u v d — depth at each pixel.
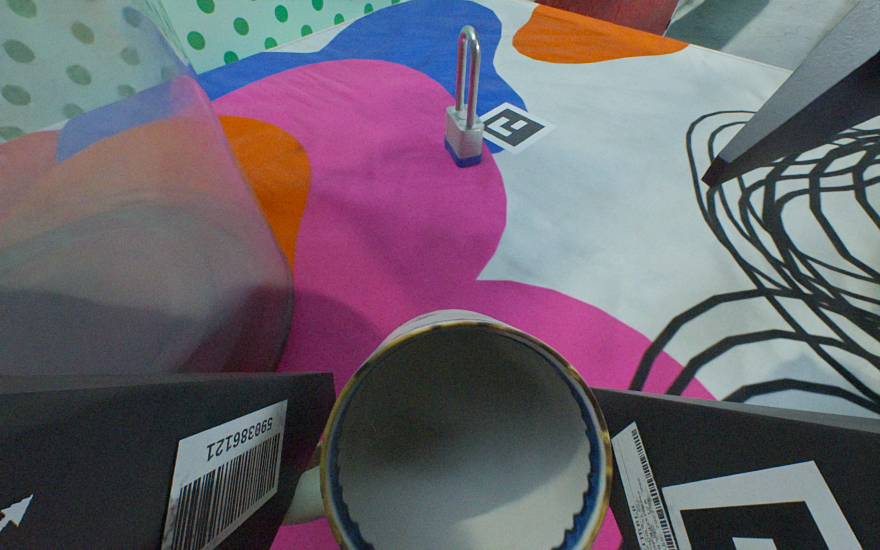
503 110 0.356
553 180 0.290
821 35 2.438
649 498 0.058
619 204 0.271
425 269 0.236
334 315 0.216
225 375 0.058
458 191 0.283
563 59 0.424
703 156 0.306
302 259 0.243
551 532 0.078
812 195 0.274
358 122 0.347
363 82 0.396
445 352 0.134
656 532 0.056
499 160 0.307
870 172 0.290
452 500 0.104
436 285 0.228
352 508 0.076
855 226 0.254
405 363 0.133
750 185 0.282
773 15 2.672
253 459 0.057
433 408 0.133
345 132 0.336
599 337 0.205
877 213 0.262
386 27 0.493
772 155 0.113
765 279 0.227
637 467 0.062
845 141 0.316
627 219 0.262
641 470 0.060
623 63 0.415
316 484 0.074
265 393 0.060
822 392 0.184
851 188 0.278
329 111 0.360
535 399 0.113
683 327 0.208
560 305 0.218
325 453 0.070
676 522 0.051
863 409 0.179
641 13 1.604
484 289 0.226
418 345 0.133
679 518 0.050
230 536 0.052
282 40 0.461
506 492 0.101
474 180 0.291
